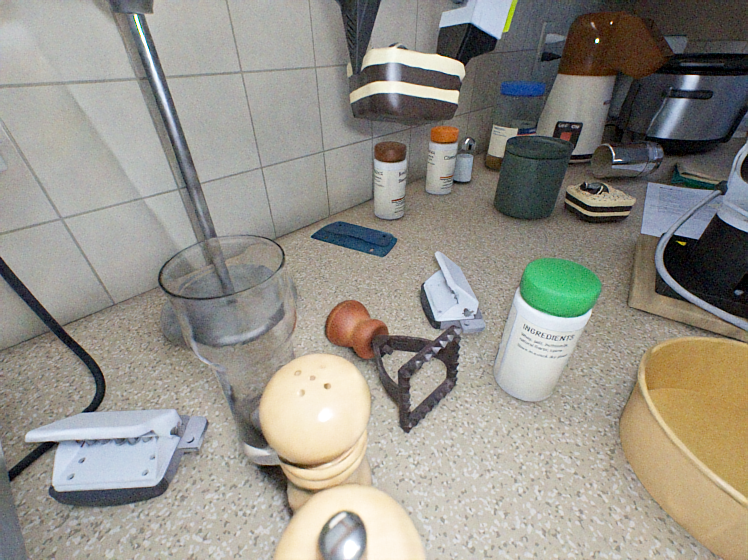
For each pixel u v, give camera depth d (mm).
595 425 273
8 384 306
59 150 310
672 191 670
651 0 1293
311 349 338
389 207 559
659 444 217
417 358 242
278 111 443
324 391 146
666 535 215
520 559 204
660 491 224
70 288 357
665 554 207
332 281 431
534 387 276
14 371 318
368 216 586
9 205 301
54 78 291
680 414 273
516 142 578
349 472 166
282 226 520
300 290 416
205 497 231
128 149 345
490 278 436
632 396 256
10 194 299
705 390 287
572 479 240
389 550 101
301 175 509
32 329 348
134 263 391
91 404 282
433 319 358
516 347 266
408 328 362
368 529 104
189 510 225
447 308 365
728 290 364
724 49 1223
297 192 516
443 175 639
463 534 214
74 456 238
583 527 217
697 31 1251
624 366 321
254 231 488
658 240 473
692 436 258
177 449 246
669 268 398
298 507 186
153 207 382
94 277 368
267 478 240
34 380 310
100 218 351
